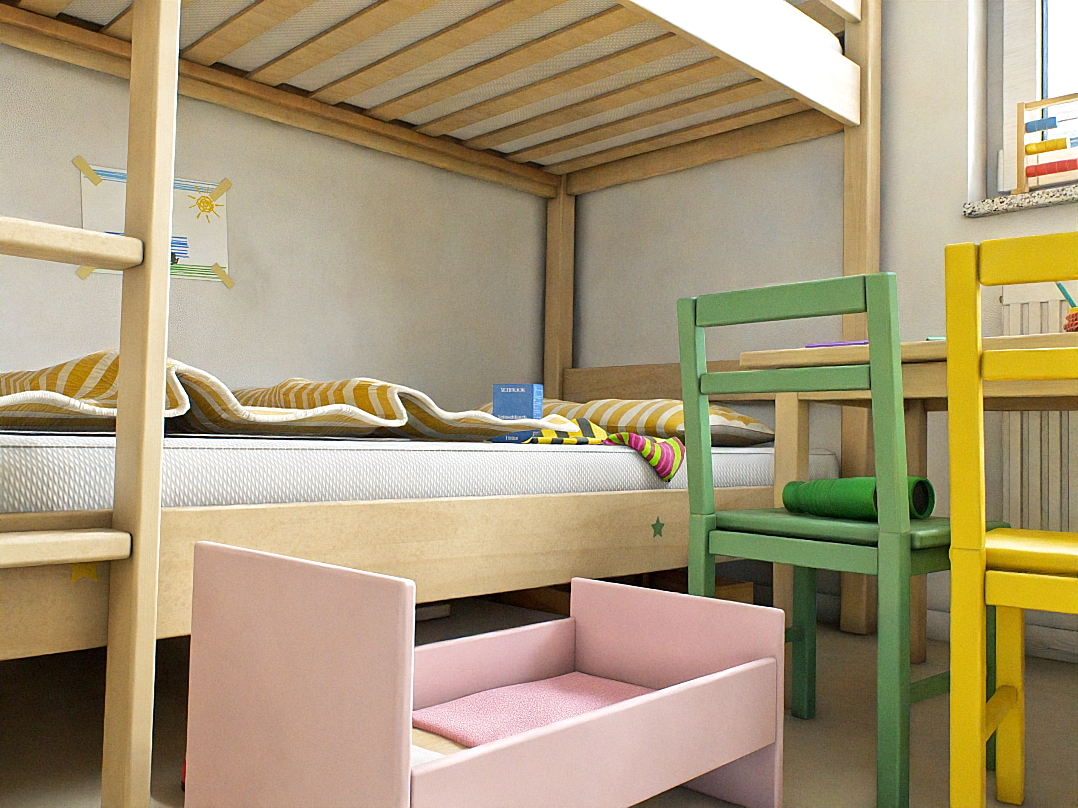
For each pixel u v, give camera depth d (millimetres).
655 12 1494
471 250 2501
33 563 784
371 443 1156
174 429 1217
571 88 1974
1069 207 1781
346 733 654
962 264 835
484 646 1063
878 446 1001
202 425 1125
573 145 2355
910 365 1279
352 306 2232
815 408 2143
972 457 842
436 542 1163
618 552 1410
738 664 1018
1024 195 1807
